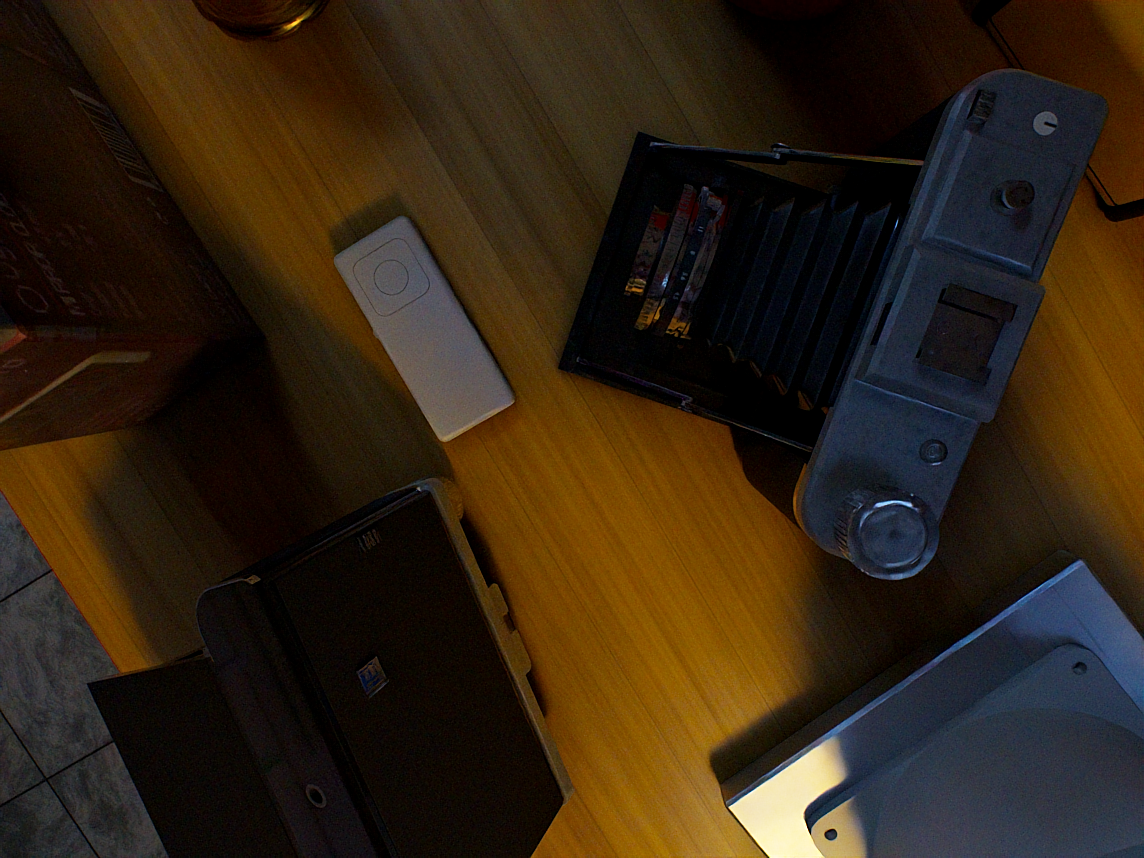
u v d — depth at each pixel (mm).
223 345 263
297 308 288
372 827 202
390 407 290
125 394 248
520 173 278
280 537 298
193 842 247
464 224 281
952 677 271
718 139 272
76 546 304
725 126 271
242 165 284
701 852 301
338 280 286
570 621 294
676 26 269
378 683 214
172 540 301
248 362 292
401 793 209
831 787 279
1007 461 277
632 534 289
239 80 281
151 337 215
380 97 278
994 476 278
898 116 267
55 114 240
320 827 210
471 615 257
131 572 304
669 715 296
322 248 285
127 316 209
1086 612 266
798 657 290
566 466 288
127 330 205
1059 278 269
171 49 281
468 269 282
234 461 296
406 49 275
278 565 205
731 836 299
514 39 273
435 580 248
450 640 245
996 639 269
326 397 291
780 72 268
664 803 300
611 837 303
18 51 244
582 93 273
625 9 269
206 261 280
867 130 268
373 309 276
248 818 227
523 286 282
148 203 264
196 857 249
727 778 297
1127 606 280
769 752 291
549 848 305
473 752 238
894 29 264
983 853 221
